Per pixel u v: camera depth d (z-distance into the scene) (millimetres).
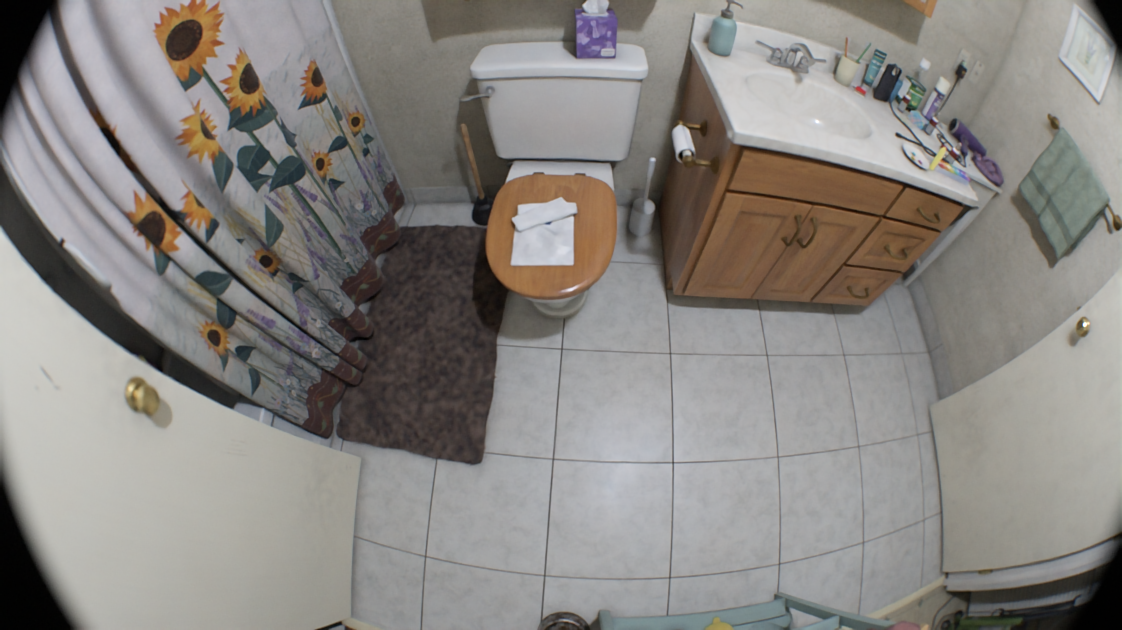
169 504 326
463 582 930
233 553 452
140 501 254
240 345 736
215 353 621
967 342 1014
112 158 251
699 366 1297
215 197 595
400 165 1516
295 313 863
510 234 1046
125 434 265
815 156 706
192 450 429
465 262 1523
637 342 1348
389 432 1162
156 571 218
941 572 732
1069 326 389
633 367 1301
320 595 702
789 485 1060
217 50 451
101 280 257
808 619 789
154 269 431
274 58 678
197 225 514
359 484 1075
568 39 1021
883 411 1157
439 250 1554
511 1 903
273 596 519
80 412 167
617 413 1220
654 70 1097
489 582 935
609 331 1372
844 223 886
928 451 1037
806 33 859
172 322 488
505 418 1214
